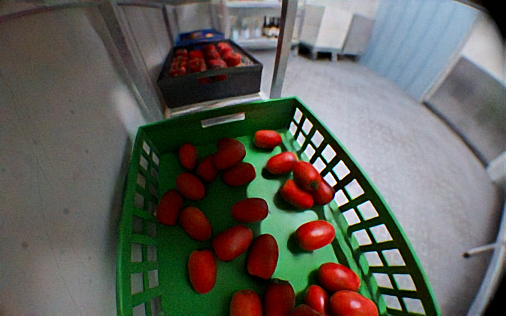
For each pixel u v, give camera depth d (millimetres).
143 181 313
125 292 122
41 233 80
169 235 251
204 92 512
